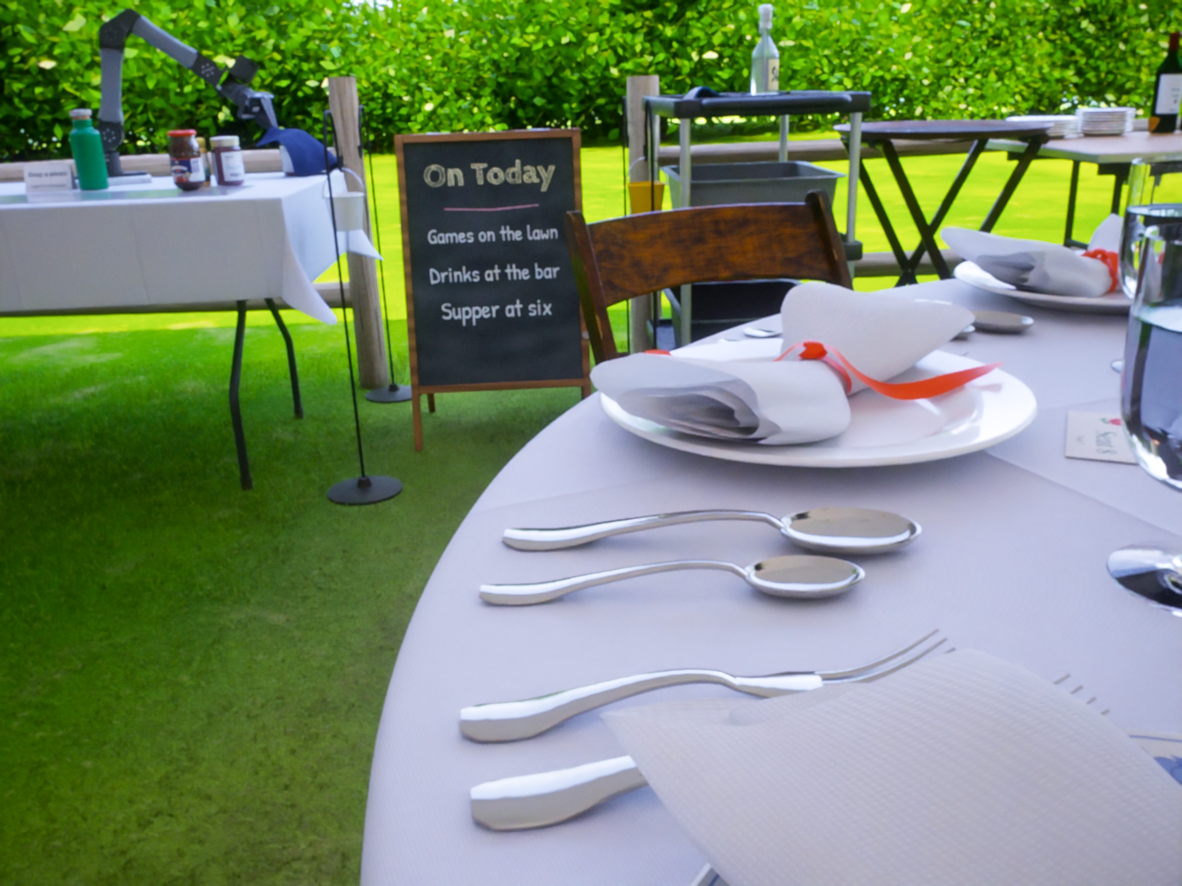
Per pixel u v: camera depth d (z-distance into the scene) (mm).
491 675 367
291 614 2020
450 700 353
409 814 299
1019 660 365
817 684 349
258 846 1401
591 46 14985
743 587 424
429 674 370
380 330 3511
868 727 237
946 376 629
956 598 409
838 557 448
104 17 13841
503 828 288
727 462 564
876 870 208
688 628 394
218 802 1491
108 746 1630
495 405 3312
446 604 420
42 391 3596
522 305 2873
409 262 2841
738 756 233
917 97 18447
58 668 1861
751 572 423
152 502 2597
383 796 310
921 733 234
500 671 369
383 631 1948
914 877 207
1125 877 202
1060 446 570
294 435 3091
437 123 16405
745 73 15245
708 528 481
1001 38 19516
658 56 14820
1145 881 201
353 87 3260
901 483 526
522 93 16302
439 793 306
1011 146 2983
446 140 2804
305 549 2312
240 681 1798
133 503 2613
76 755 1610
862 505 501
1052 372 709
